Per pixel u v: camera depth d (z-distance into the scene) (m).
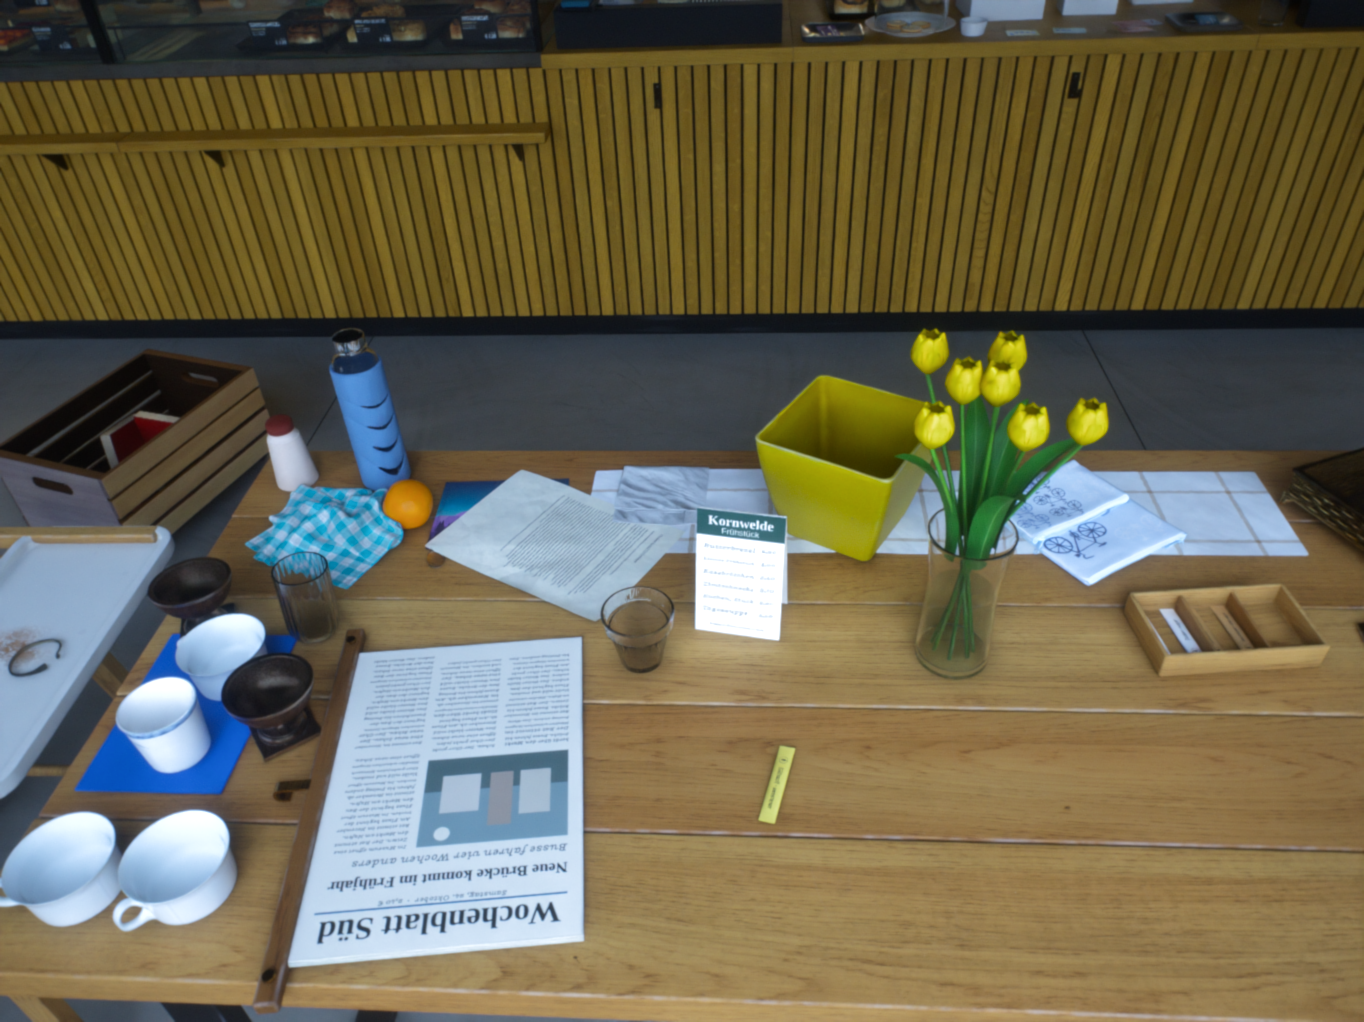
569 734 1.113
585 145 2.974
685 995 0.889
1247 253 3.047
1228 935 0.912
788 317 3.333
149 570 1.386
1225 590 1.216
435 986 0.904
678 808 1.042
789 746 1.098
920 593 1.279
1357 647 1.177
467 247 3.177
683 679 1.180
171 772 1.085
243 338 3.496
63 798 1.083
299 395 3.178
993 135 2.871
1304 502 1.357
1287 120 2.801
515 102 2.906
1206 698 1.127
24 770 1.141
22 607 1.355
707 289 3.222
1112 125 2.835
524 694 1.160
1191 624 1.192
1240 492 1.411
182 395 2.862
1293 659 1.145
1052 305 3.210
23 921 0.970
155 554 1.411
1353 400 2.918
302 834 1.013
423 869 0.985
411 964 0.921
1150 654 1.170
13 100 2.971
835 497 1.257
